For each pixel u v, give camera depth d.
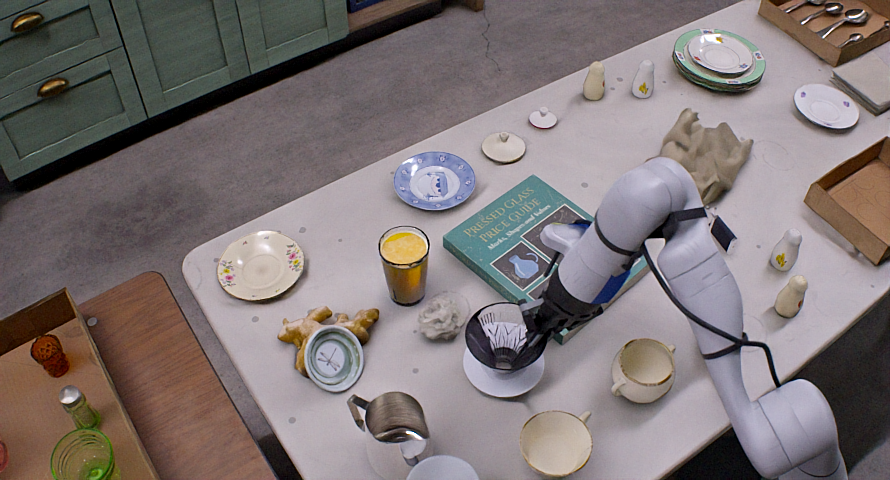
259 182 2.478
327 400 1.147
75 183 2.480
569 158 1.478
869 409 1.948
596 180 1.441
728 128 1.482
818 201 1.375
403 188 1.405
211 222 2.368
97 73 2.303
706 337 0.869
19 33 2.068
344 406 1.141
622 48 2.948
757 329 1.228
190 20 2.395
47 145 2.357
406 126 2.648
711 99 1.599
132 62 2.356
